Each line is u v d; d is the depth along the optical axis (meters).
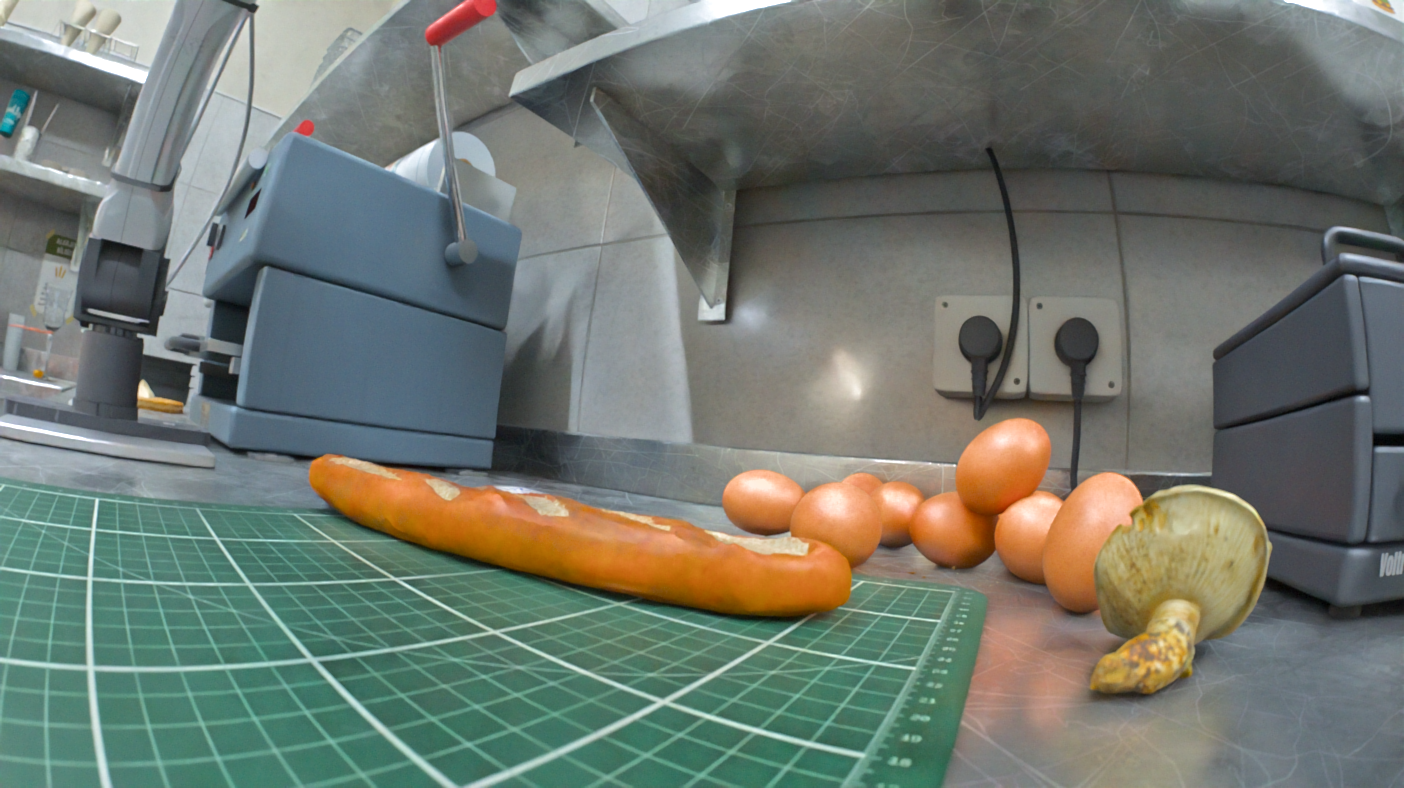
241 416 0.360
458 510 0.187
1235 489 0.217
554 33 0.673
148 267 0.228
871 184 0.552
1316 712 0.052
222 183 1.111
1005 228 0.480
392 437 0.506
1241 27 0.183
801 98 0.423
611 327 0.690
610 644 0.130
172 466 0.230
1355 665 0.060
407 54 0.696
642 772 0.072
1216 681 0.089
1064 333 0.387
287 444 0.402
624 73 0.406
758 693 0.108
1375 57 0.108
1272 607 0.135
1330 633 0.088
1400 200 0.201
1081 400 0.384
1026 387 0.421
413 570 0.163
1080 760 0.072
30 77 0.347
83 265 0.189
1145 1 0.210
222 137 1.074
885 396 0.521
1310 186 0.289
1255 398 0.198
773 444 0.569
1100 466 0.414
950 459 0.483
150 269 0.230
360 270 0.464
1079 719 0.090
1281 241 0.325
